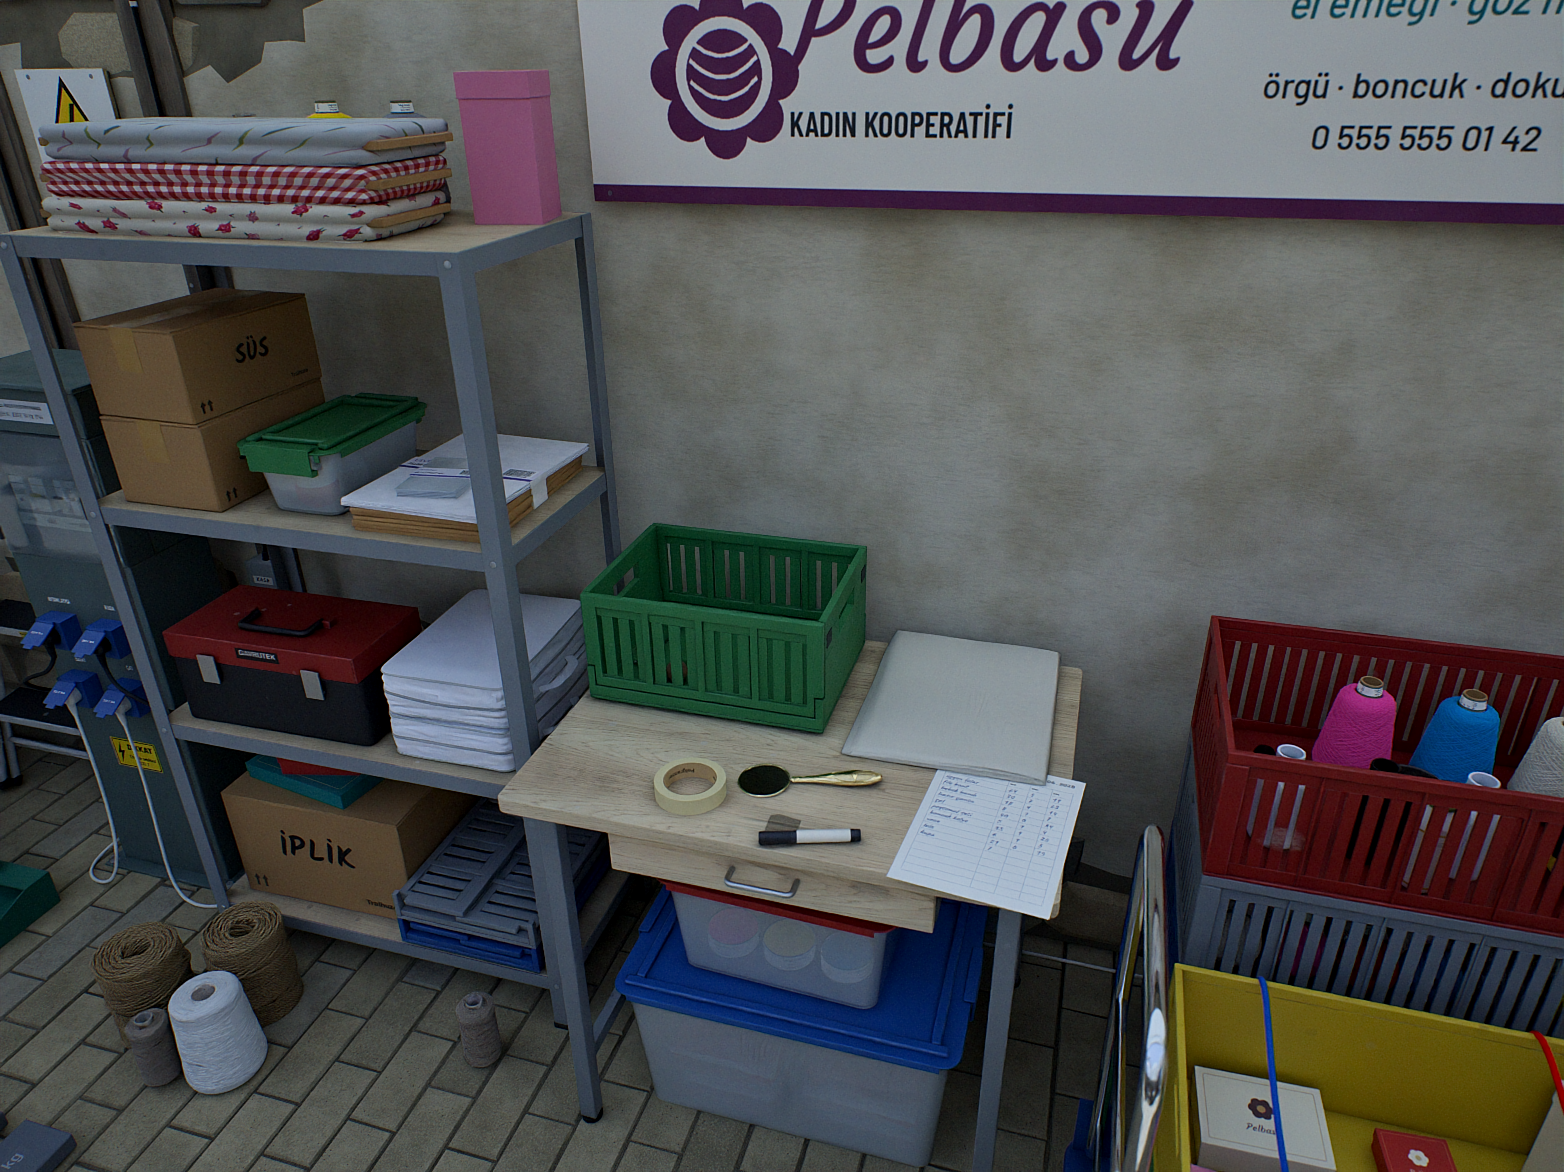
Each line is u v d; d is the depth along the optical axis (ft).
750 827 4.870
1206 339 5.373
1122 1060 4.550
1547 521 5.309
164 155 4.981
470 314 4.761
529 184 5.262
